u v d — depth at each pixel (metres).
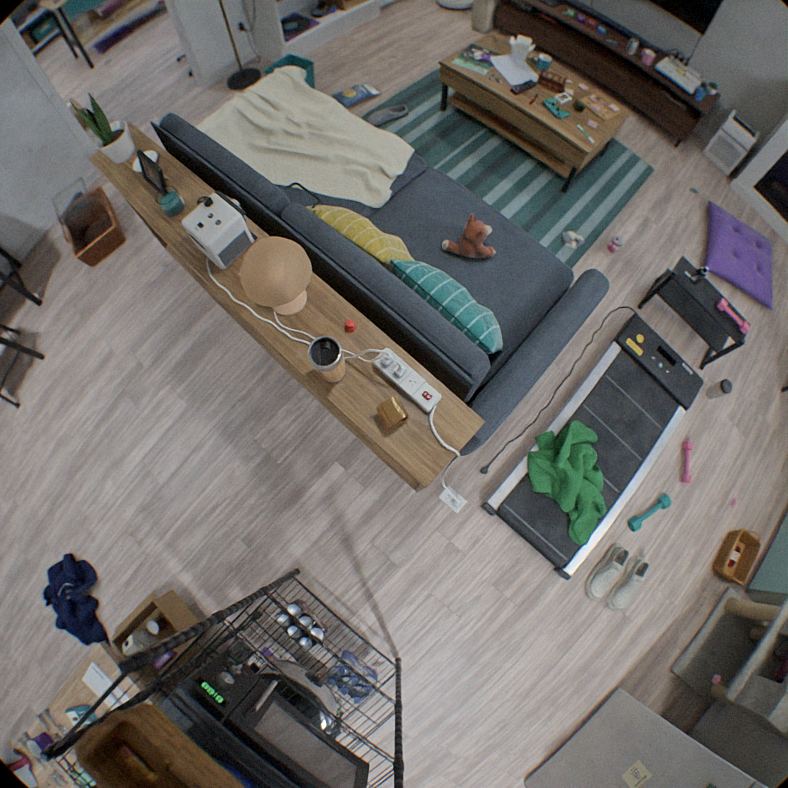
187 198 1.458
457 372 1.340
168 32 3.038
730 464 2.180
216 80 2.788
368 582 2.050
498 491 2.055
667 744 1.250
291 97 2.119
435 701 1.909
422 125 2.653
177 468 2.157
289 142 2.101
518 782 1.780
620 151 2.653
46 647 1.878
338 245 1.428
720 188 2.634
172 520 2.096
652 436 2.124
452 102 2.582
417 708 1.900
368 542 2.094
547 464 2.019
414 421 1.283
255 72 2.791
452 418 1.286
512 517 2.036
